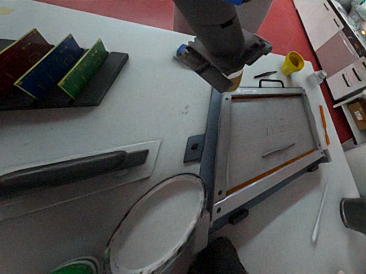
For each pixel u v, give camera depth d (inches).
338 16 83.73
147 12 40.79
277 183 11.98
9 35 8.77
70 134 8.15
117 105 9.94
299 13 119.53
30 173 5.48
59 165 5.93
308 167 15.96
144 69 12.11
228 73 6.86
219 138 11.15
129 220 5.60
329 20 88.68
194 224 6.42
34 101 7.69
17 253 5.84
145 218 5.84
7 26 8.91
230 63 7.07
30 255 5.95
